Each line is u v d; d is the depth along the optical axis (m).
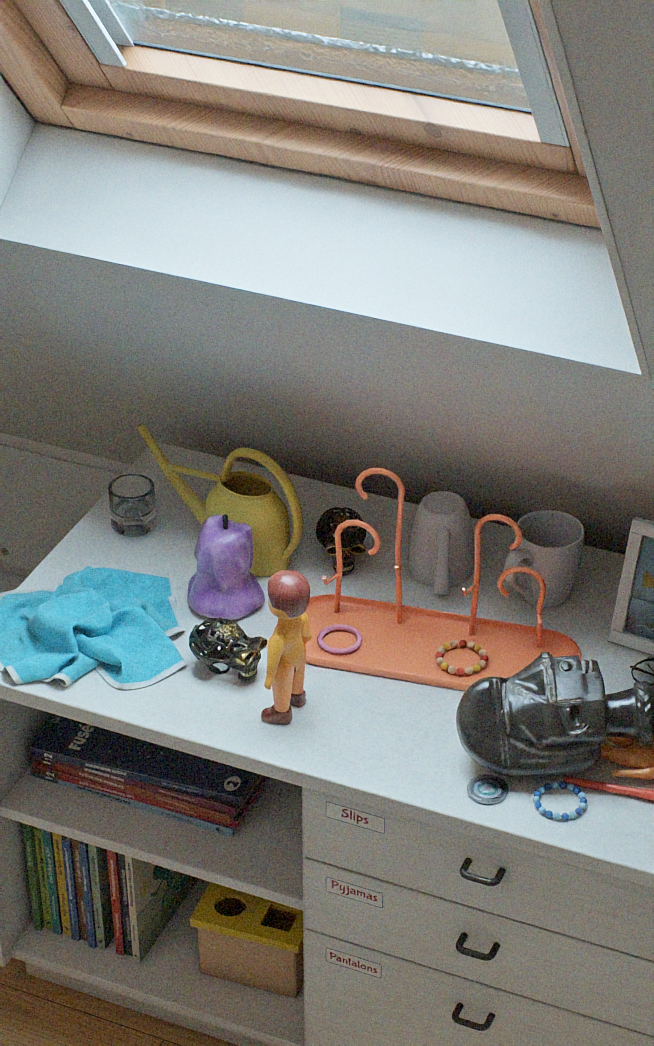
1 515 3.411
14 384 3.024
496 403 2.435
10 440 3.321
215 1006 2.768
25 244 2.429
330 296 2.312
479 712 2.347
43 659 2.510
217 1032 2.835
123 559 2.715
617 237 1.901
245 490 2.714
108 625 2.545
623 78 1.623
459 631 2.591
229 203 2.380
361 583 2.676
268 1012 2.760
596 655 2.560
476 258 2.285
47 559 2.714
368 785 2.368
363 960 2.540
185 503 2.727
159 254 2.380
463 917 2.429
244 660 2.472
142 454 2.915
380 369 2.453
